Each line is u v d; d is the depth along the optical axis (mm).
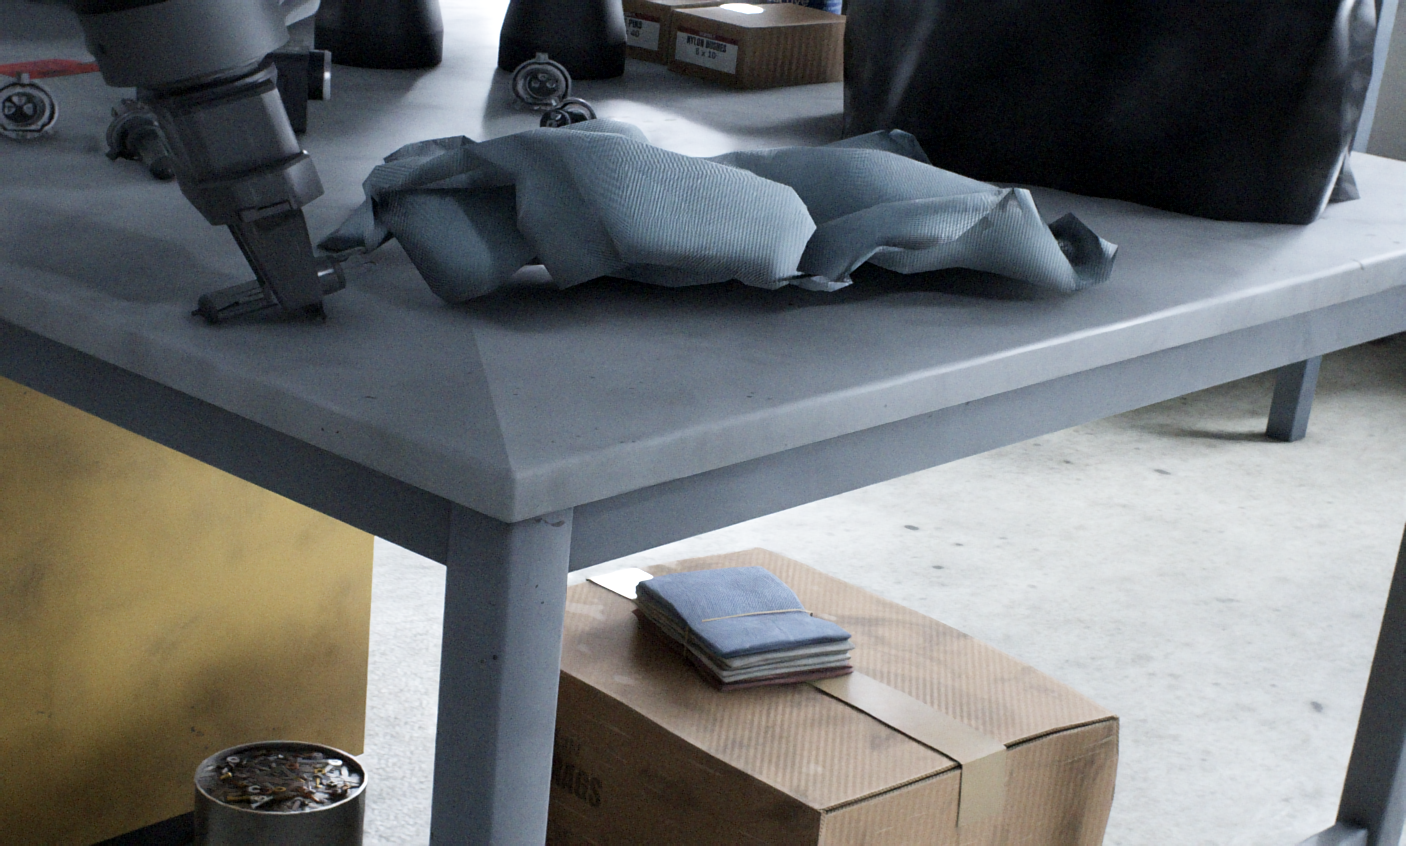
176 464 1943
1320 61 1569
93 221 1409
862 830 1784
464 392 1160
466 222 1266
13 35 1930
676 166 1206
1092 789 1955
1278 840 2279
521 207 1229
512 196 1288
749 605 1997
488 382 1177
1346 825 1938
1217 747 2460
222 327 1231
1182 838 2269
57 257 1332
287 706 2124
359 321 1258
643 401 1166
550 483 1077
